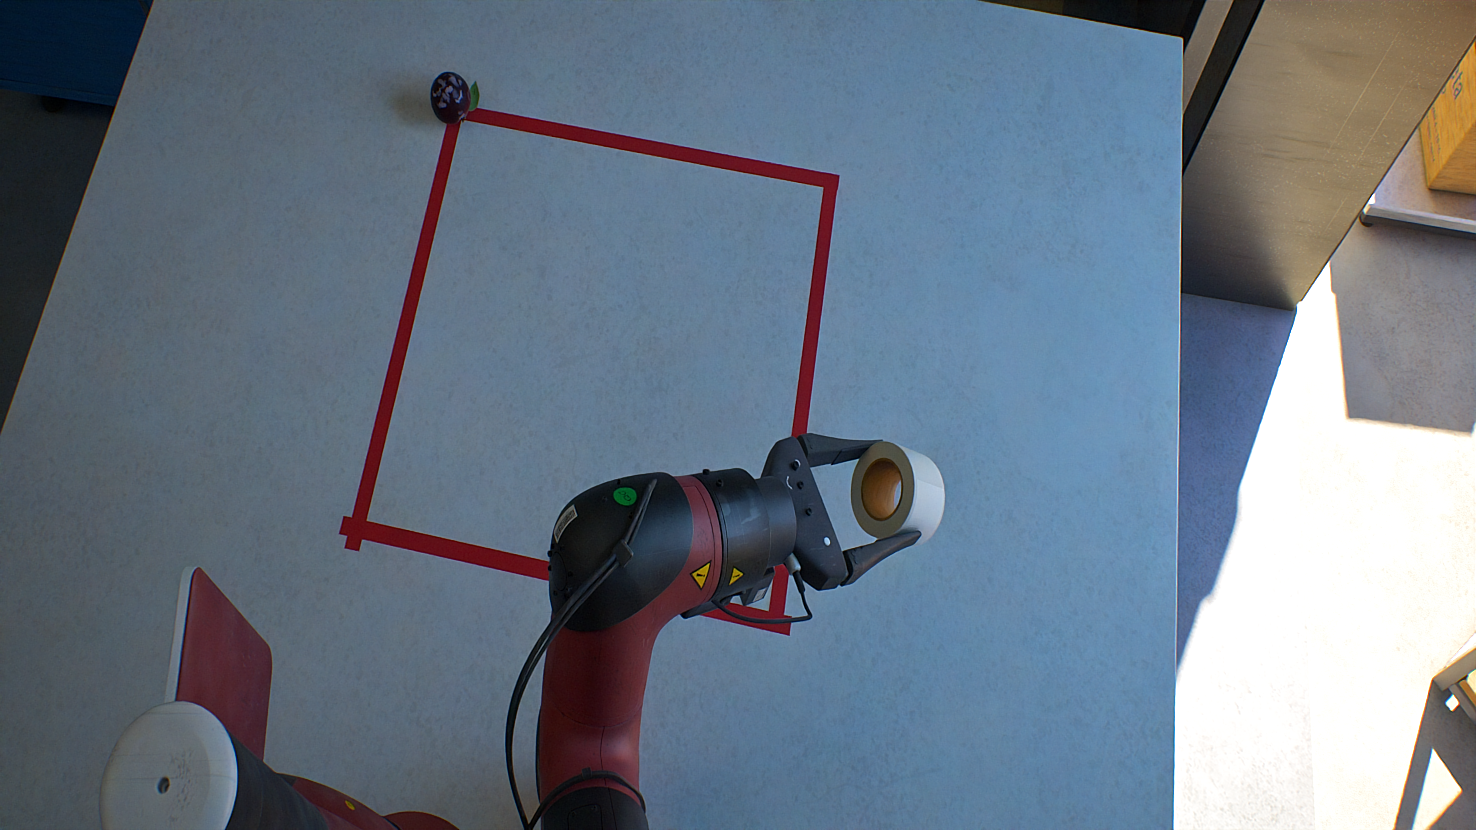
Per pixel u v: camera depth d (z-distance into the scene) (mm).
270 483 1455
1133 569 1429
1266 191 2092
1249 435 2257
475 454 1469
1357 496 2219
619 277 1551
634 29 1678
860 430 1484
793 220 1581
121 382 1496
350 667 1383
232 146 1610
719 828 1328
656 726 1364
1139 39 1680
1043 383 1507
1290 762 2060
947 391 1502
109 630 1394
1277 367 2303
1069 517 1450
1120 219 1585
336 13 1682
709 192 1594
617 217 1580
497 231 1571
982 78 1657
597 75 1653
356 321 1527
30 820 1323
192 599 827
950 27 1684
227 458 1465
